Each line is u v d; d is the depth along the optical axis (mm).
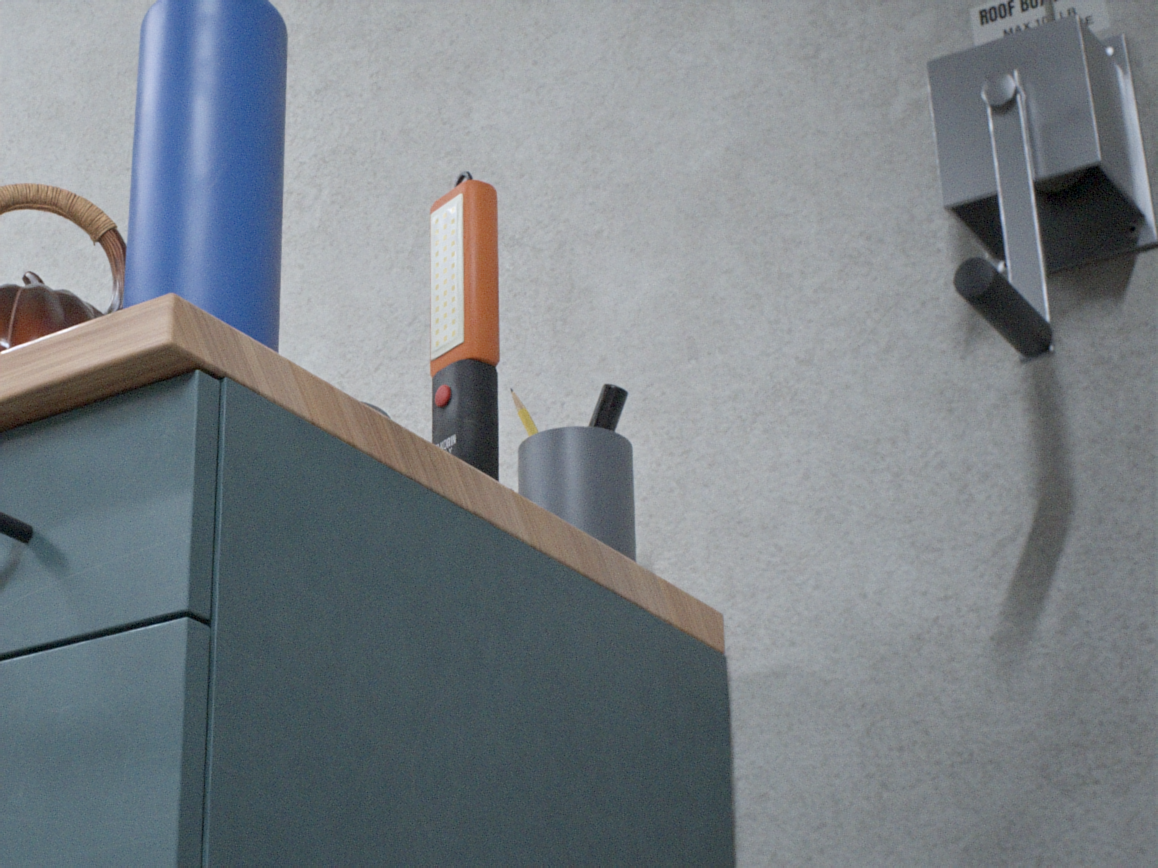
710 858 1481
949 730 1461
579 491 1531
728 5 1763
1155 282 1466
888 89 1646
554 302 1778
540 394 1759
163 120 1316
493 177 1858
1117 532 1430
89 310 1385
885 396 1570
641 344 1714
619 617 1455
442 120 1912
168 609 1138
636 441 1690
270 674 1167
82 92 2217
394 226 1908
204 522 1155
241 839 1120
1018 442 1495
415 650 1271
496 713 1320
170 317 1170
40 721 1168
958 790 1444
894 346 1578
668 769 1462
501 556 1361
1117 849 1363
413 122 1932
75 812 1133
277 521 1199
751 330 1657
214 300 1264
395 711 1243
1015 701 1439
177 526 1152
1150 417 1439
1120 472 1441
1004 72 1485
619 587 1463
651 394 1694
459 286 1495
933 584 1502
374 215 1926
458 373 1472
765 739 1545
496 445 1461
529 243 1812
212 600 1149
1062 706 1417
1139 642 1397
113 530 1179
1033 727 1425
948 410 1536
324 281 1937
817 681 1534
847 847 1480
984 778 1435
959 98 1501
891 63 1652
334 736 1197
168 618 1141
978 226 1523
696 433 1659
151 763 1112
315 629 1204
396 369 1857
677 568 1633
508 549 1369
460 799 1273
